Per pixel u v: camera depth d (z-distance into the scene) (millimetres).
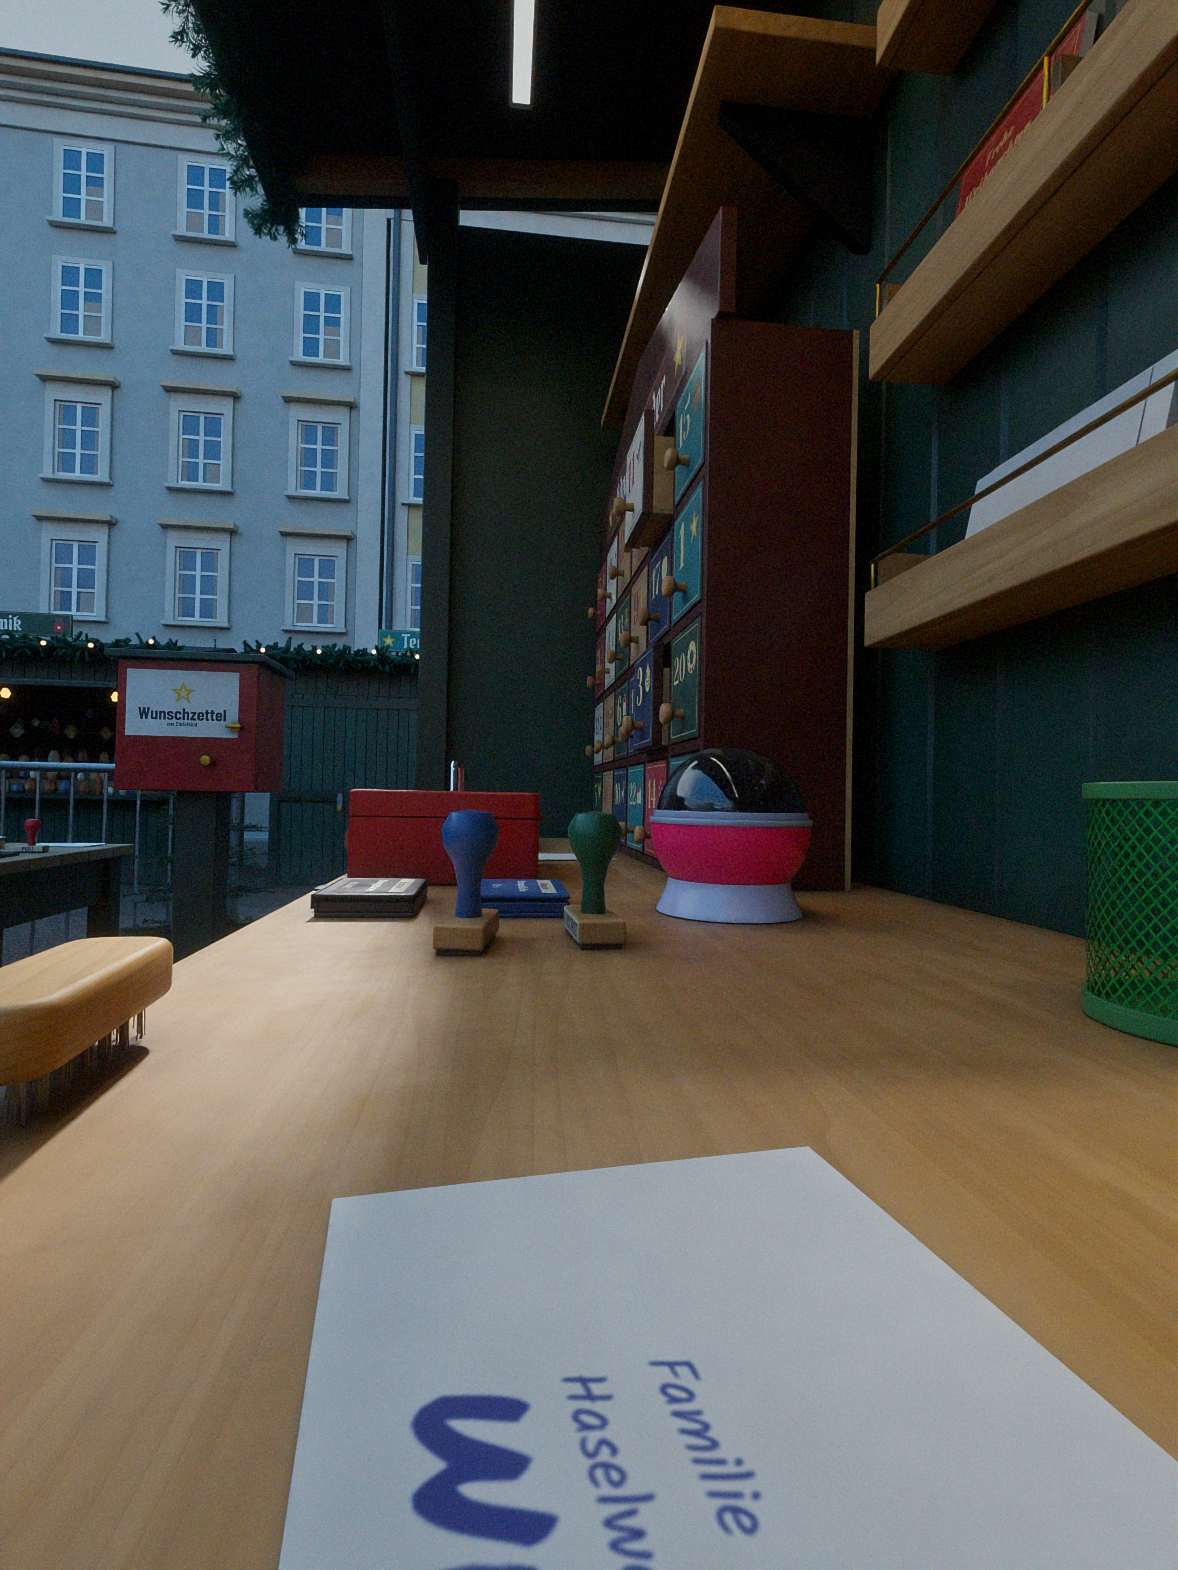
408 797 707
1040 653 553
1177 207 454
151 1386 112
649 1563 86
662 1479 97
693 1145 190
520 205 1678
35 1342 120
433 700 1514
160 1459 100
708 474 722
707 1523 91
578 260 1606
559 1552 87
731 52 763
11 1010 185
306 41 1295
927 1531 91
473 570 1568
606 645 1377
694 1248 145
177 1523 91
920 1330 124
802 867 725
